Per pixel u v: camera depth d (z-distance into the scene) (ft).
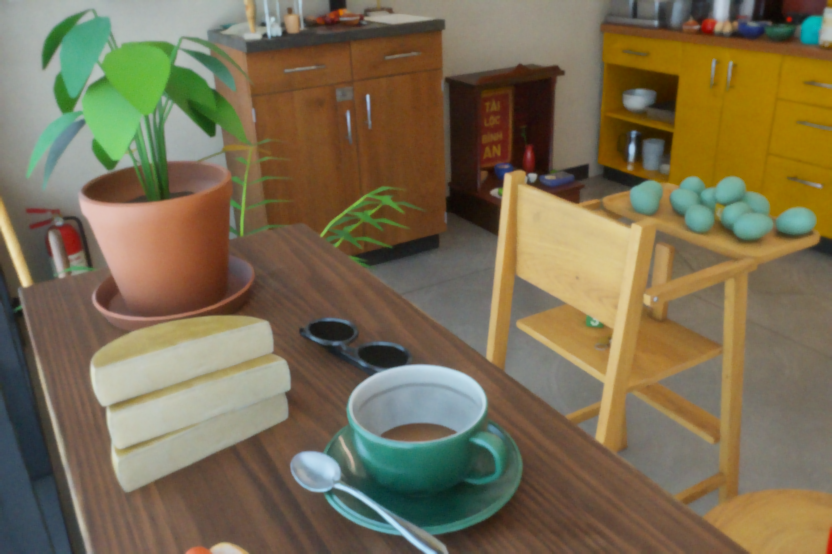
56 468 7.409
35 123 9.698
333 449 1.837
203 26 10.309
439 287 10.717
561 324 5.866
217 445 1.936
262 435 1.997
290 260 3.043
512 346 9.156
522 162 13.859
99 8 9.605
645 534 1.623
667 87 14.811
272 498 1.774
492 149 13.379
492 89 12.940
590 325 5.799
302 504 1.752
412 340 2.418
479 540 1.627
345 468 1.801
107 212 2.359
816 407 7.791
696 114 12.293
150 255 2.434
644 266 4.580
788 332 9.183
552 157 13.201
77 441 2.007
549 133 13.031
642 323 5.827
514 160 13.749
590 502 1.718
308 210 10.382
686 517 1.663
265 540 1.653
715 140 12.098
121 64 2.132
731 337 5.336
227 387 1.916
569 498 1.733
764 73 11.070
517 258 5.705
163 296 2.527
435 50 10.499
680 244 11.741
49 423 8.103
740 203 5.449
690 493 5.817
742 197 5.575
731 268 4.883
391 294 2.725
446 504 1.695
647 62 12.903
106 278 2.958
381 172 10.750
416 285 10.808
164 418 1.842
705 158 12.353
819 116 10.510
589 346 5.549
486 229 12.597
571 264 5.167
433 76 10.627
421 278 11.013
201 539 1.664
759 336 9.126
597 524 1.655
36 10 9.270
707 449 7.257
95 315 2.672
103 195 2.639
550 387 8.325
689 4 12.188
